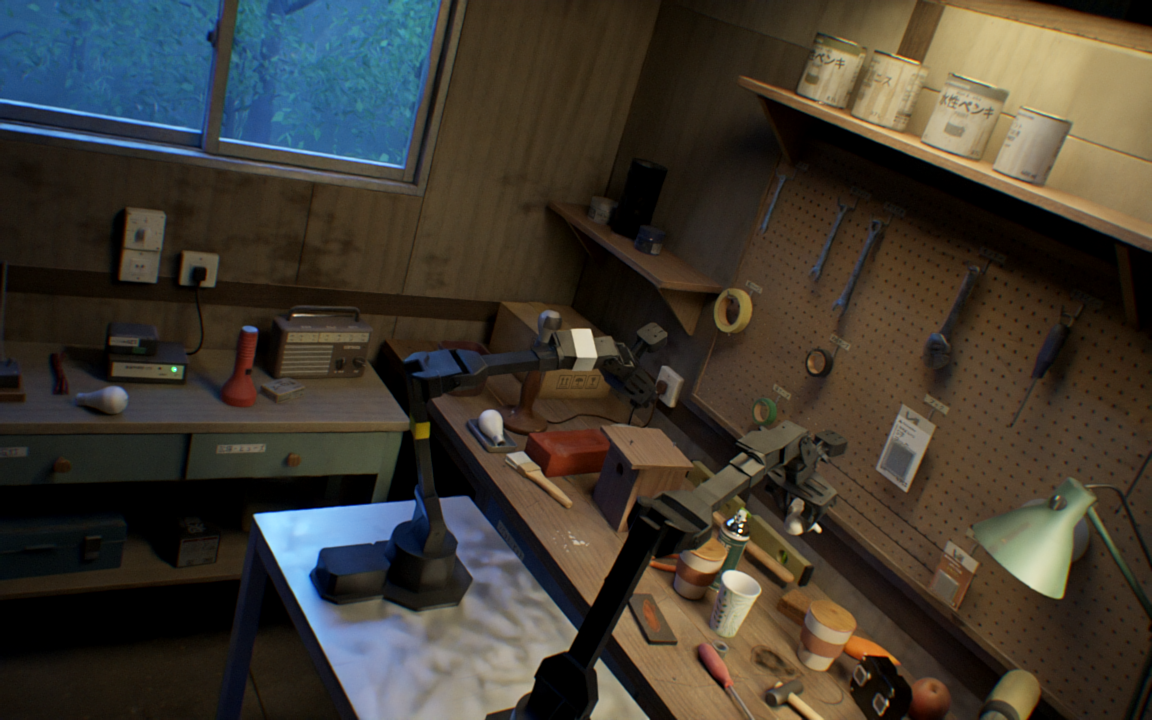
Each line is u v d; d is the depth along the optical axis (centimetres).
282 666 267.4
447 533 186.1
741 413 235.5
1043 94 177.3
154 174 226.5
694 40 259.3
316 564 175.4
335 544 186.9
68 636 255.5
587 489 228.7
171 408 220.7
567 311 290.1
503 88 259.4
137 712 239.8
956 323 187.1
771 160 234.3
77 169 218.1
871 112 188.2
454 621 176.2
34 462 205.0
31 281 224.0
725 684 174.9
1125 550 159.7
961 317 186.2
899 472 192.0
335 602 171.1
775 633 196.6
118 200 225.3
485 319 290.6
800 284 220.7
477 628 176.3
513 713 148.5
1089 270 165.9
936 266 191.1
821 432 172.9
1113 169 166.5
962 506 184.9
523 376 272.1
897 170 202.7
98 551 227.8
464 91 254.4
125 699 242.4
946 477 188.0
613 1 263.4
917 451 189.3
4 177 211.8
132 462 215.8
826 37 199.1
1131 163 164.0
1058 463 169.5
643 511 143.2
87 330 235.4
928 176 197.3
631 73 276.4
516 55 256.9
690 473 247.2
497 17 249.5
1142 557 157.5
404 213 262.0
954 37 193.1
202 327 243.3
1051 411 170.8
